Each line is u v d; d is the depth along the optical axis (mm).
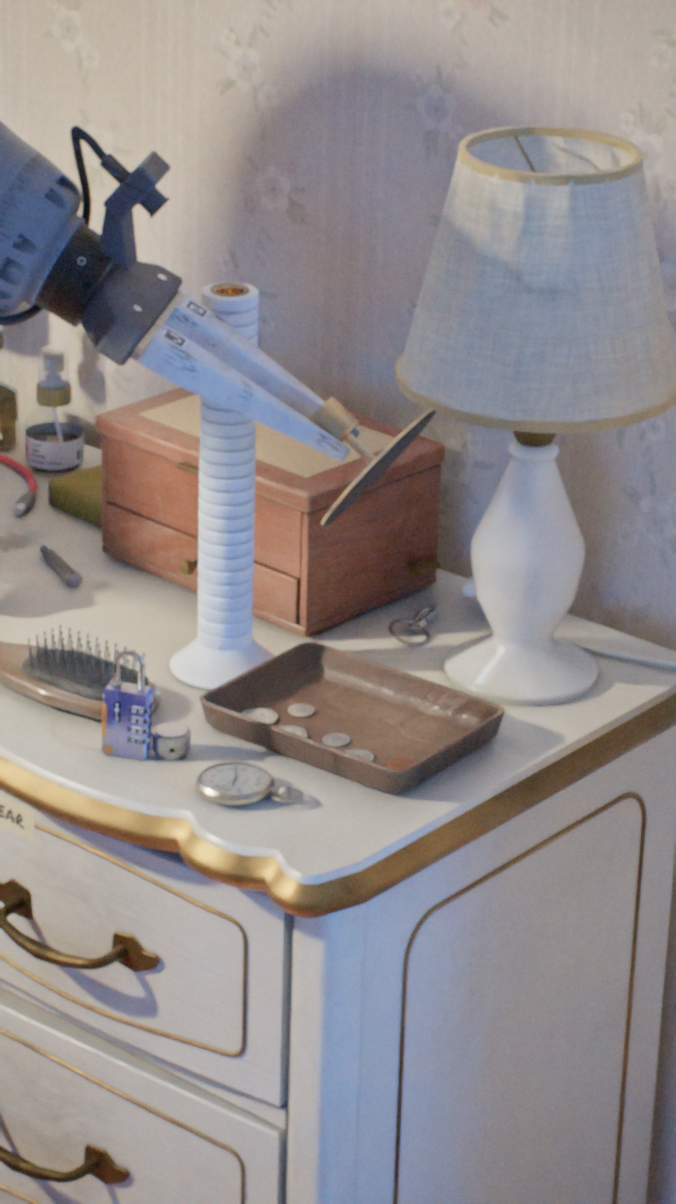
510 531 2048
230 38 2322
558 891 2100
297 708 2049
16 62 2463
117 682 1970
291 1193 1993
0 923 2038
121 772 1969
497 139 2015
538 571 2048
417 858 1901
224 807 1929
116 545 2265
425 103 2230
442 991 2019
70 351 2529
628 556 2248
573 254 1927
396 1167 2035
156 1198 2077
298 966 1922
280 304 2375
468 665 2099
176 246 2421
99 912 2014
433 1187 2083
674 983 2349
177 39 2354
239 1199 2025
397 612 2208
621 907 2175
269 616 2174
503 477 2058
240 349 1918
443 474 2329
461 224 1954
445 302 1967
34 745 2000
